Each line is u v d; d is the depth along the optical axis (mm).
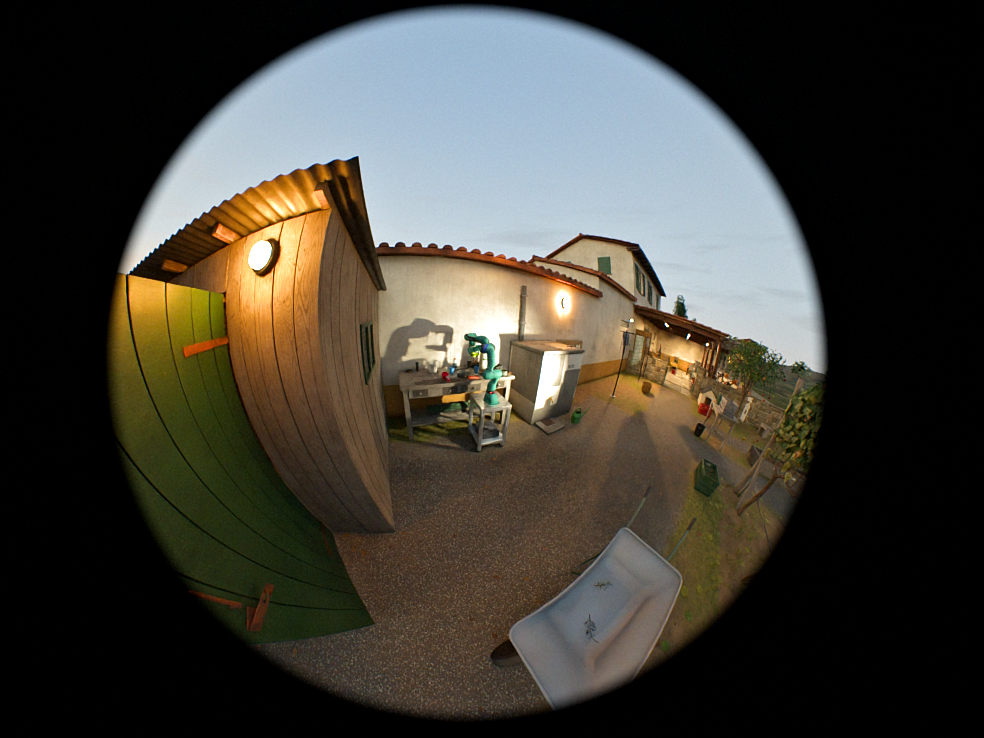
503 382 2558
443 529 1080
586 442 2172
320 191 245
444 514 1247
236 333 297
